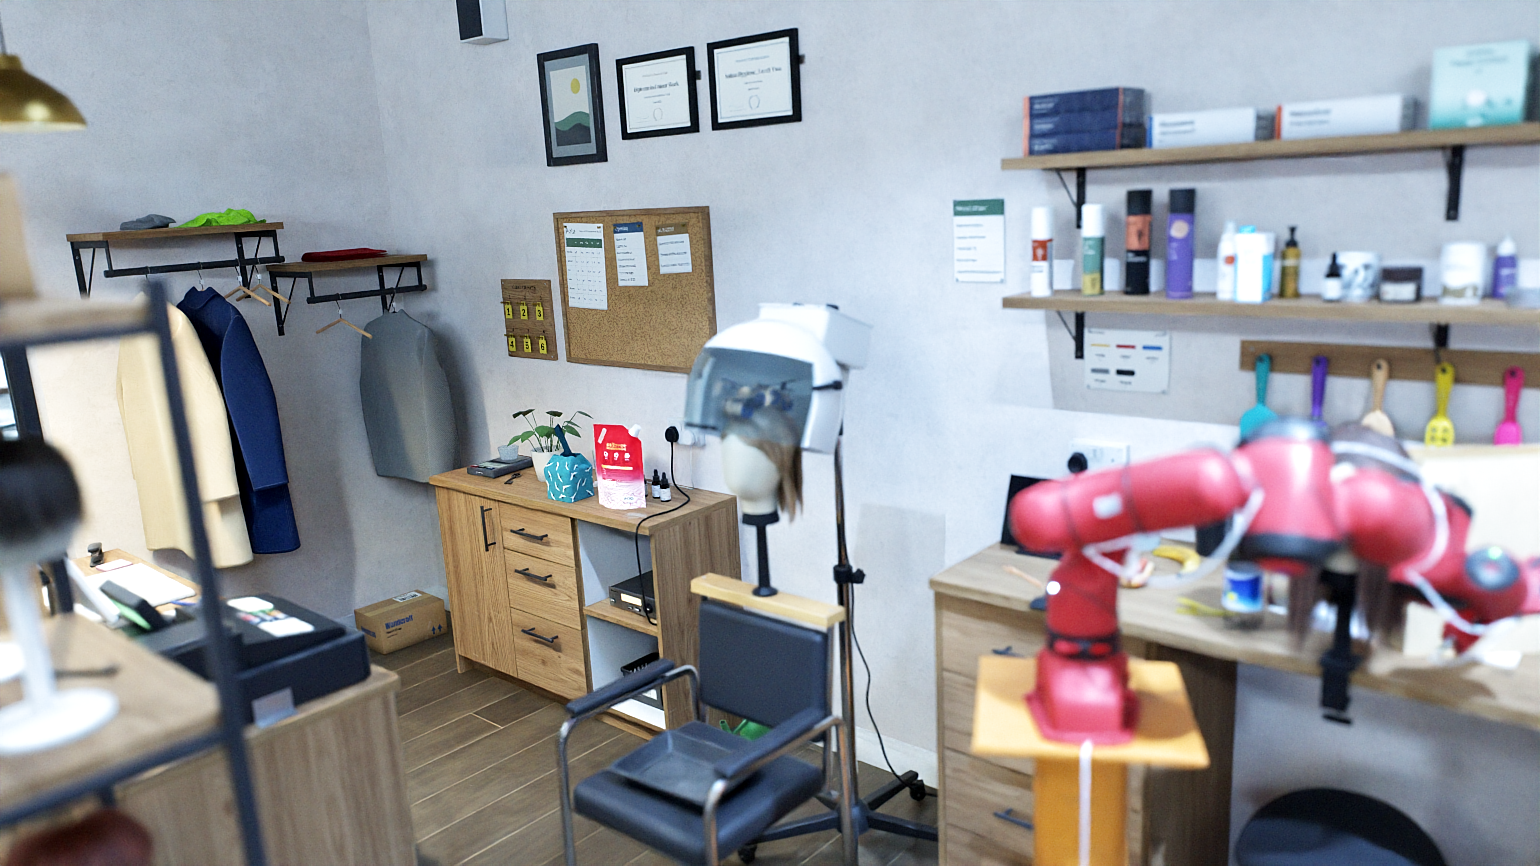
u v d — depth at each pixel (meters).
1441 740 2.371
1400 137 2.015
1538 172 2.061
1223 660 2.550
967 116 2.810
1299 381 2.413
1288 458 1.466
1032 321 2.806
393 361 4.405
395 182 4.598
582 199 3.846
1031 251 2.590
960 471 3.042
